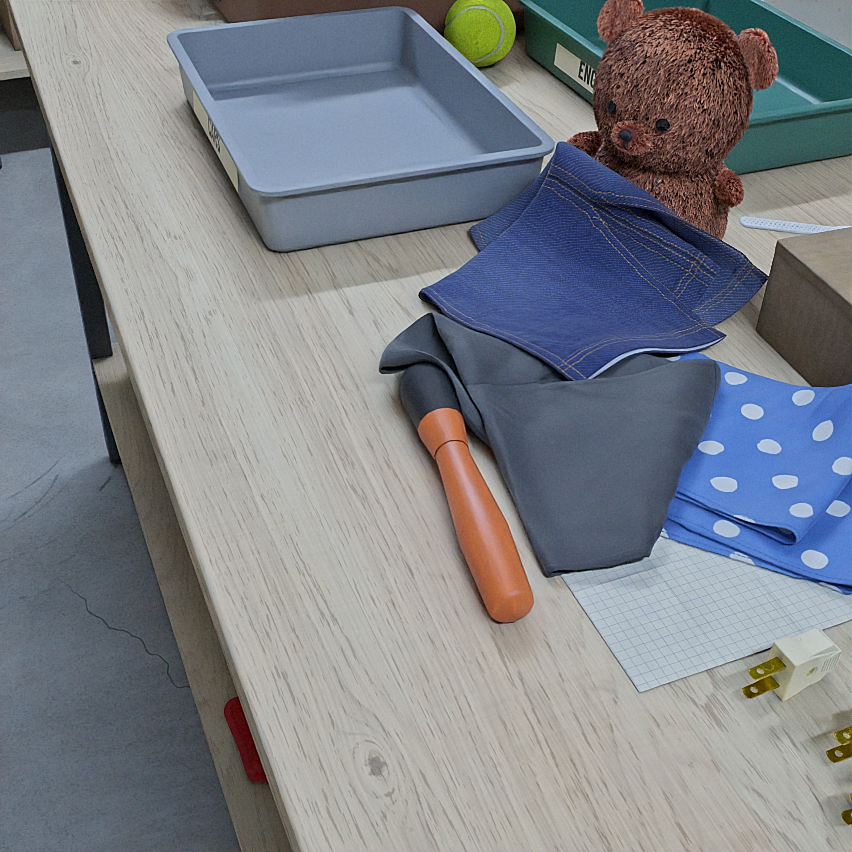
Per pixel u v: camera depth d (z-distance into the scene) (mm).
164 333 702
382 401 655
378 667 506
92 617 1640
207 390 659
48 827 1376
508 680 502
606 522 565
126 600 1667
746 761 472
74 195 840
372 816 448
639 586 547
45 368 2103
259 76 997
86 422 1984
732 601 541
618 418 619
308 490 595
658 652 516
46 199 2608
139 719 1505
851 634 528
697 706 494
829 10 2397
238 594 537
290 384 665
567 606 537
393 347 653
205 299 733
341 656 510
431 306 734
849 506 586
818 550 563
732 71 695
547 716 488
